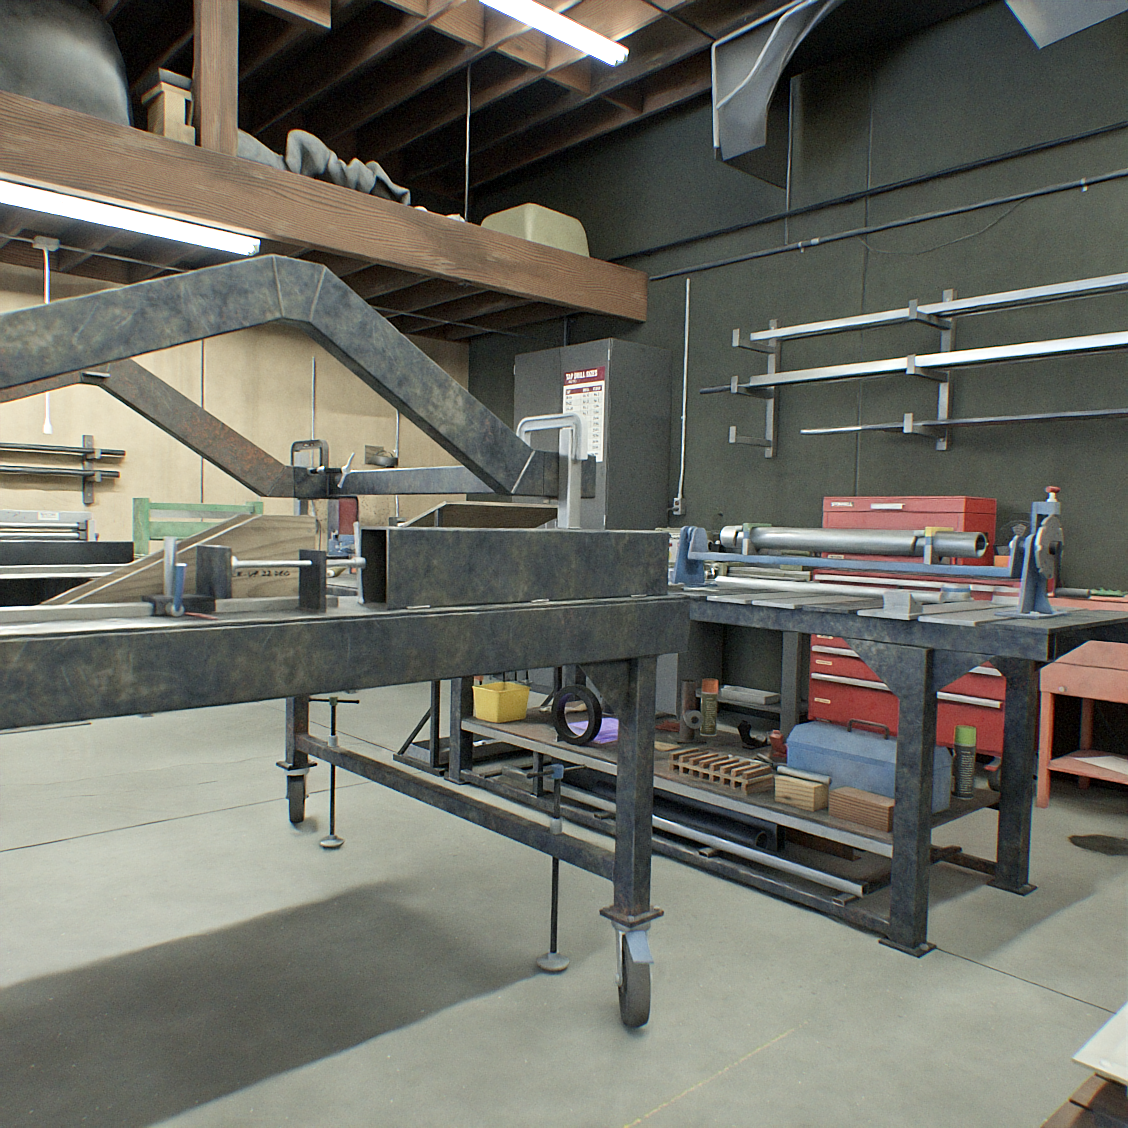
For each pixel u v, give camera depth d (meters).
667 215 6.193
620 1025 2.170
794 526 5.506
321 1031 2.115
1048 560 2.583
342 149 6.930
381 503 7.352
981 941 2.662
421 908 2.796
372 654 1.667
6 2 3.909
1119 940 2.690
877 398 5.105
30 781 4.007
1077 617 2.608
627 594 2.155
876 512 4.655
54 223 5.471
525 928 2.676
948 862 3.225
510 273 5.551
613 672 2.143
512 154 6.941
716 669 5.788
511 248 5.546
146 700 1.412
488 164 7.154
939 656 2.539
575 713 4.267
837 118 5.258
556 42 5.359
